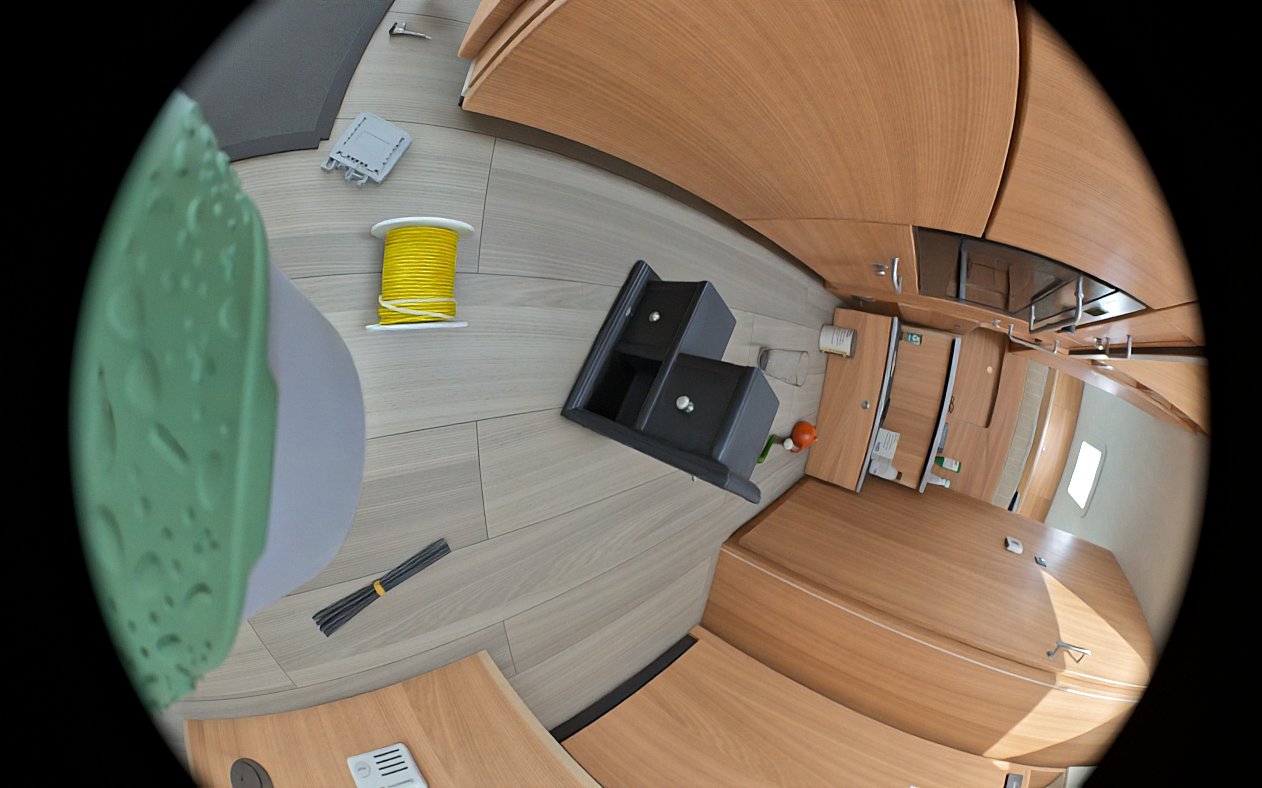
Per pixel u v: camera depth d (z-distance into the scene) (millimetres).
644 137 245
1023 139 66
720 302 411
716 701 701
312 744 162
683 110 194
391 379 275
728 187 343
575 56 131
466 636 398
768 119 186
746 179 311
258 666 164
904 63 75
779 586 796
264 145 100
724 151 255
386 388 273
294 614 216
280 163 125
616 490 544
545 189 326
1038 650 312
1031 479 1528
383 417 277
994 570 649
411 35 139
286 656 200
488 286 321
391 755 202
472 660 400
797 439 1064
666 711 673
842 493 1191
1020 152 79
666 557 716
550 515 461
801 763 492
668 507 665
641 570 661
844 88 121
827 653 703
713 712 668
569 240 369
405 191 227
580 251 384
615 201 394
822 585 736
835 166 230
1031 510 1514
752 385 315
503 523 408
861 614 639
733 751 554
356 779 147
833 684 687
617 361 448
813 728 585
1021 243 187
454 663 386
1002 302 479
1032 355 773
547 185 326
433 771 216
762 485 1013
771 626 822
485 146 261
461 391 332
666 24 100
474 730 292
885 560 784
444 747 255
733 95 164
